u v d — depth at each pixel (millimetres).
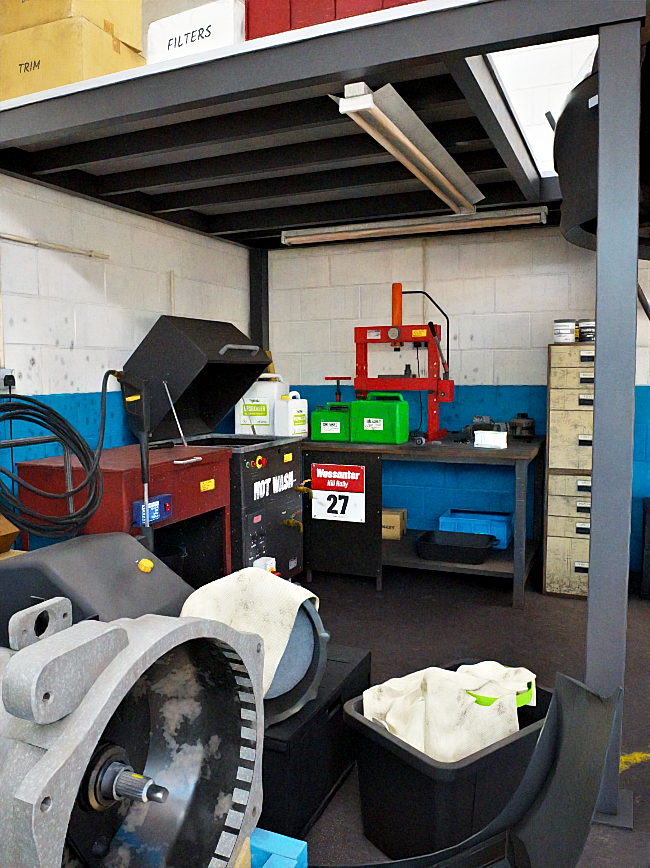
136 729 803
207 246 4403
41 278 3158
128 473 2553
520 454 3420
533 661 2871
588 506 3592
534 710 1861
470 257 4351
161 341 3392
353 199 3857
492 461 3510
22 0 2583
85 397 3445
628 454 1748
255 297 4824
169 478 2800
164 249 3993
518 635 3159
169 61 2171
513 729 1662
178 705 833
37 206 3120
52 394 3247
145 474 2341
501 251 4272
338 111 2388
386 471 4702
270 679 1742
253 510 3381
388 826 1681
